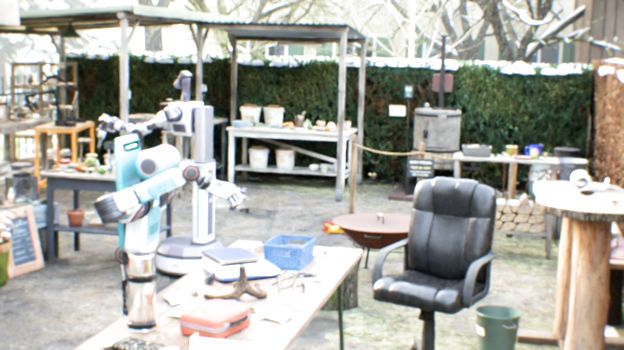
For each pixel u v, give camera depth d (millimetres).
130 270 3294
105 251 7795
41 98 11267
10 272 6841
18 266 6921
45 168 11124
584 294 4786
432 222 5257
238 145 12420
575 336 4836
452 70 11614
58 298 6344
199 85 10797
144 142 12995
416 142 10921
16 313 5973
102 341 3213
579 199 4888
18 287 6599
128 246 3703
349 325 5894
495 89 11541
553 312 6303
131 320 3314
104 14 9637
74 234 7762
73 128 10414
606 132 9776
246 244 4829
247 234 8638
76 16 9715
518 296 6692
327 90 12261
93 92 12917
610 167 9117
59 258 7505
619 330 5913
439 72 11750
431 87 11683
